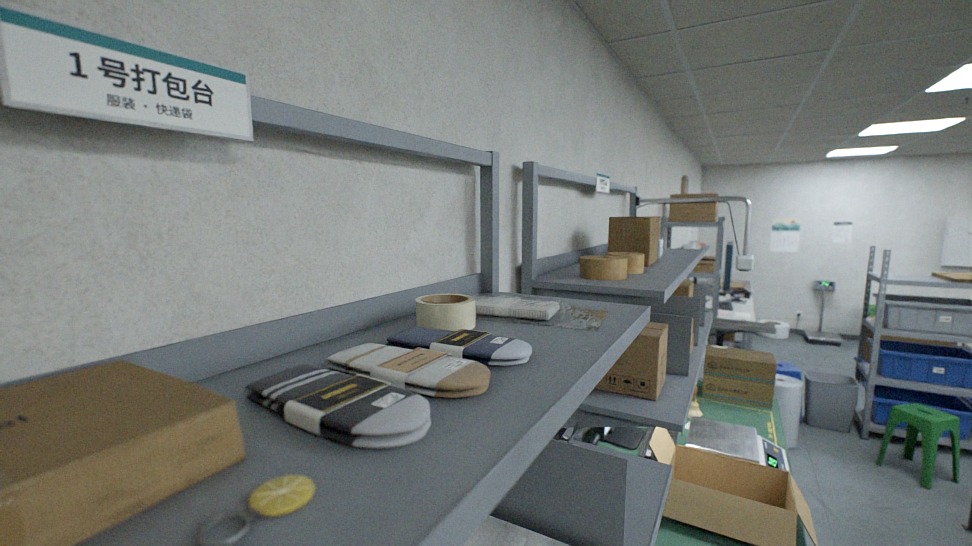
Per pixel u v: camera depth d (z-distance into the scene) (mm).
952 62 2203
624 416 1192
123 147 469
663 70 2312
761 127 3869
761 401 2360
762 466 1559
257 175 601
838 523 2623
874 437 3622
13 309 405
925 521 2637
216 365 537
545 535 682
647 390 1273
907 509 2744
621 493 612
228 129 500
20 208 405
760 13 1648
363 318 747
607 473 619
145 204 490
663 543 1392
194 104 468
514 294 1066
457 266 1047
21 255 407
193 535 269
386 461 349
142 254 490
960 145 4966
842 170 6209
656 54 2078
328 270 716
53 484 250
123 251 475
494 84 1142
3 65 347
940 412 3048
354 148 747
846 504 2793
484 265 1079
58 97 375
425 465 343
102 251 459
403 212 866
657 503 818
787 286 6697
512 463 365
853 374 5030
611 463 614
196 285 542
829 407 3722
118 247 471
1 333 400
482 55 1082
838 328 6445
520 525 704
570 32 1592
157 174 498
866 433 3575
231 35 558
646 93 2742
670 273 1425
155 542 263
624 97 2349
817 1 1560
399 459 351
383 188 814
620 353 700
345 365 548
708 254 7185
